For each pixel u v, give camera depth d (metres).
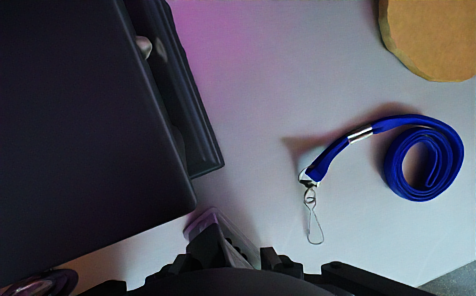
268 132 0.229
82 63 0.091
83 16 0.089
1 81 0.089
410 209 0.263
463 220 0.275
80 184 0.097
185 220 0.227
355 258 0.260
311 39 0.224
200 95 0.215
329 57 0.228
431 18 0.228
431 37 0.231
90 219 0.099
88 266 0.219
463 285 1.471
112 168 0.098
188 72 0.199
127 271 0.225
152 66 0.186
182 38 0.207
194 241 0.198
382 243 0.263
